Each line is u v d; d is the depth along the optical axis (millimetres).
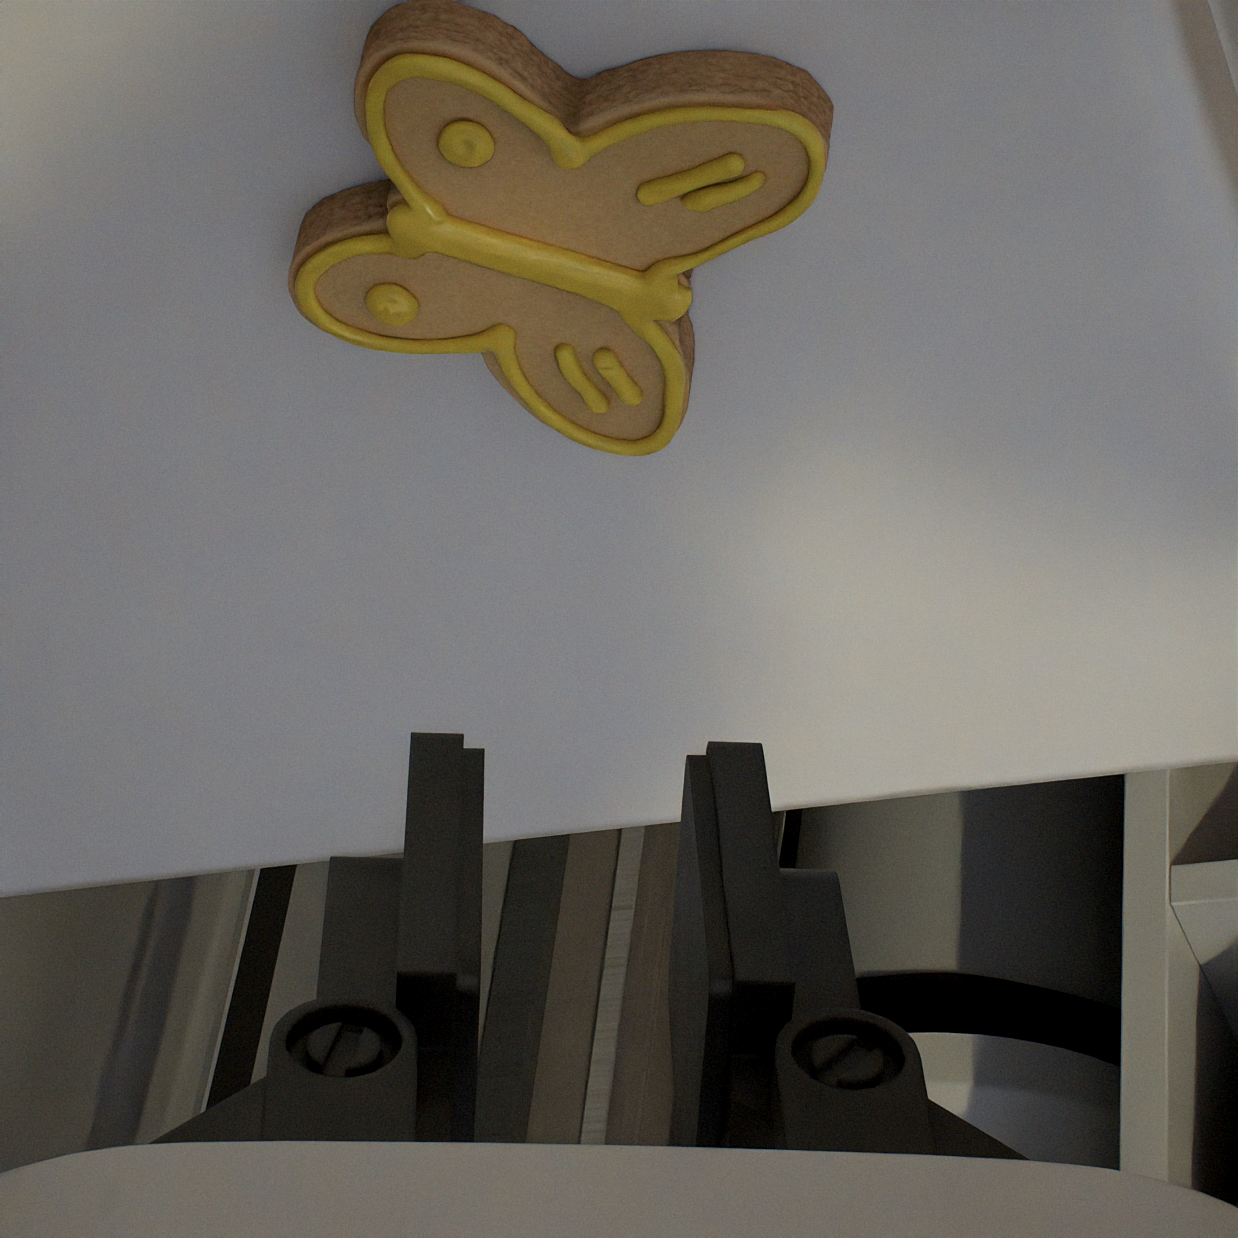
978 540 477
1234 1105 1439
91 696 548
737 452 465
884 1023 242
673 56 394
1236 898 1351
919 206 414
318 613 516
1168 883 1367
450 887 251
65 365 466
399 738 548
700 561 490
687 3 388
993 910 1540
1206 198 411
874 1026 242
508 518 486
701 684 521
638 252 414
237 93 411
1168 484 459
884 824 1594
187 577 512
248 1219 196
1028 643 499
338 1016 241
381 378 460
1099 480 460
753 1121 240
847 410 453
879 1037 242
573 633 512
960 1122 240
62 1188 199
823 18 387
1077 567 480
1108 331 431
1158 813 1390
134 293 450
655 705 528
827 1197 201
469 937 247
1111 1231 201
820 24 388
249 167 423
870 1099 234
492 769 553
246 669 534
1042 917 1542
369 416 468
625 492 477
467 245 412
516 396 443
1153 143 400
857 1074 237
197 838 588
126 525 501
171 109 415
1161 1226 202
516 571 499
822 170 394
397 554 499
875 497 470
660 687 523
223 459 482
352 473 481
